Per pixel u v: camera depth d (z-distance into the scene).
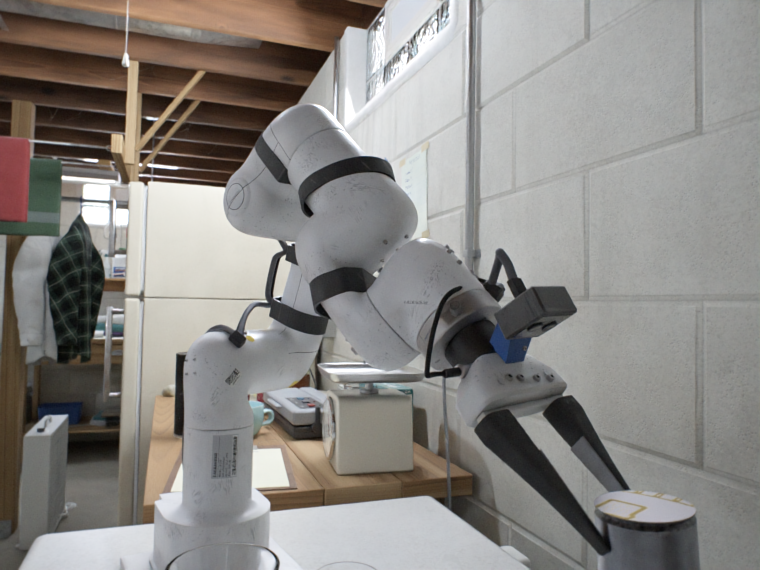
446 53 1.351
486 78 1.175
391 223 0.529
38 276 2.775
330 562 0.735
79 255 2.866
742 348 0.635
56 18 2.192
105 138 3.882
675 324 0.721
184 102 3.286
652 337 0.754
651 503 0.375
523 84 1.050
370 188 0.534
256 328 2.211
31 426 4.390
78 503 3.371
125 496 2.036
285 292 0.769
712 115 0.679
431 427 1.366
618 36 0.828
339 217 0.531
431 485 1.105
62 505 3.152
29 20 2.312
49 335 2.830
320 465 1.179
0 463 2.903
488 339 0.456
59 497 3.045
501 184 1.110
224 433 0.654
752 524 0.617
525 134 1.040
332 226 0.532
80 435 4.850
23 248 2.786
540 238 0.988
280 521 0.871
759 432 0.614
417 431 1.441
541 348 0.977
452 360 0.469
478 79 1.206
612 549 0.358
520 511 1.017
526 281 1.023
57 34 2.345
